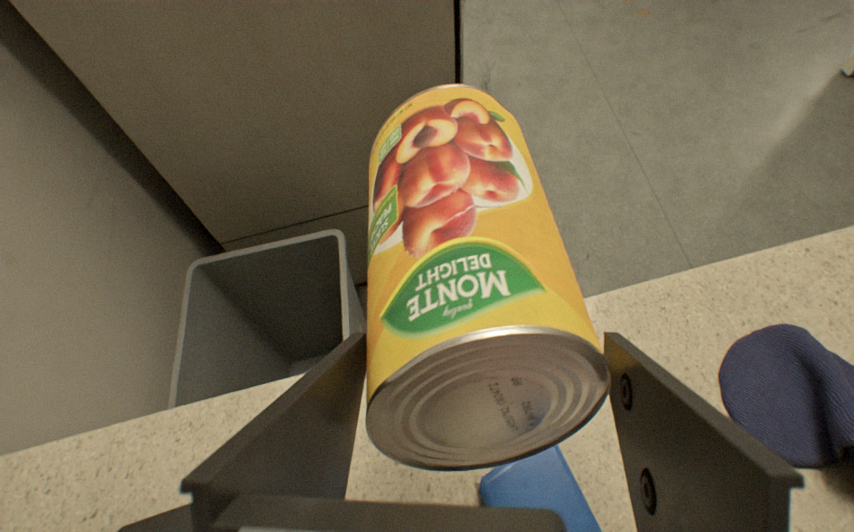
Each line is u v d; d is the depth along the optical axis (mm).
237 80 737
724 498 64
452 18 738
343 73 774
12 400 545
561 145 1584
